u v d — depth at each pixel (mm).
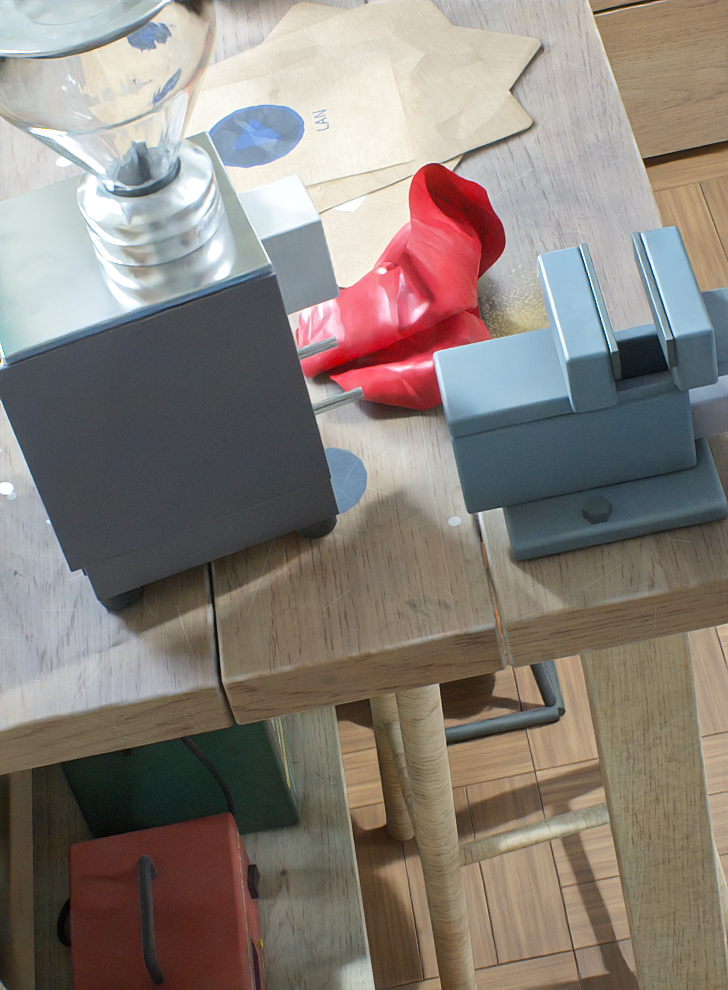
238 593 1287
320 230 1208
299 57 1630
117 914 1843
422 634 1242
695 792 1413
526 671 2350
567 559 1261
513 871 2184
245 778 1937
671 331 1186
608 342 1187
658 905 1495
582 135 1518
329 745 2046
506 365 1247
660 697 1344
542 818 2220
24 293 1177
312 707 1267
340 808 1996
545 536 1256
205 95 1616
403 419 1360
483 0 1646
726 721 2262
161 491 1236
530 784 2251
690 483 1265
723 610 1250
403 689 1265
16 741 1257
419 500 1312
